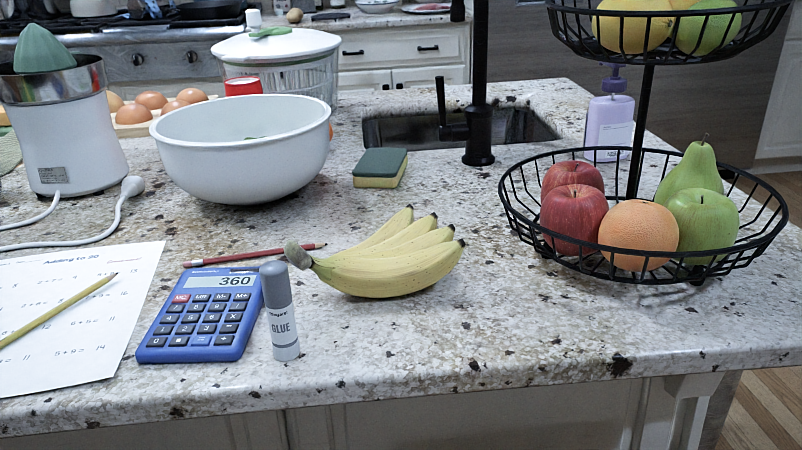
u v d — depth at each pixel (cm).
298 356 55.6
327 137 87.0
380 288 61.7
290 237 77.5
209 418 89.0
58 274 71.4
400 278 61.4
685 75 272.7
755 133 288.2
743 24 264.5
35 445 88.6
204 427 89.7
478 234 75.7
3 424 51.5
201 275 66.2
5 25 275.6
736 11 48.3
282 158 79.2
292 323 53.8
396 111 134.4
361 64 266.5
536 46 261.7
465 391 53.9
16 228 84.2
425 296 63.6
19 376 54.9
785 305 59.2
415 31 262.0
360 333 58.3
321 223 80.8
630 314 59.0
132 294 66.8
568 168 72.0
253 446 91.9
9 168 105.5
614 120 92.1
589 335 56.3
